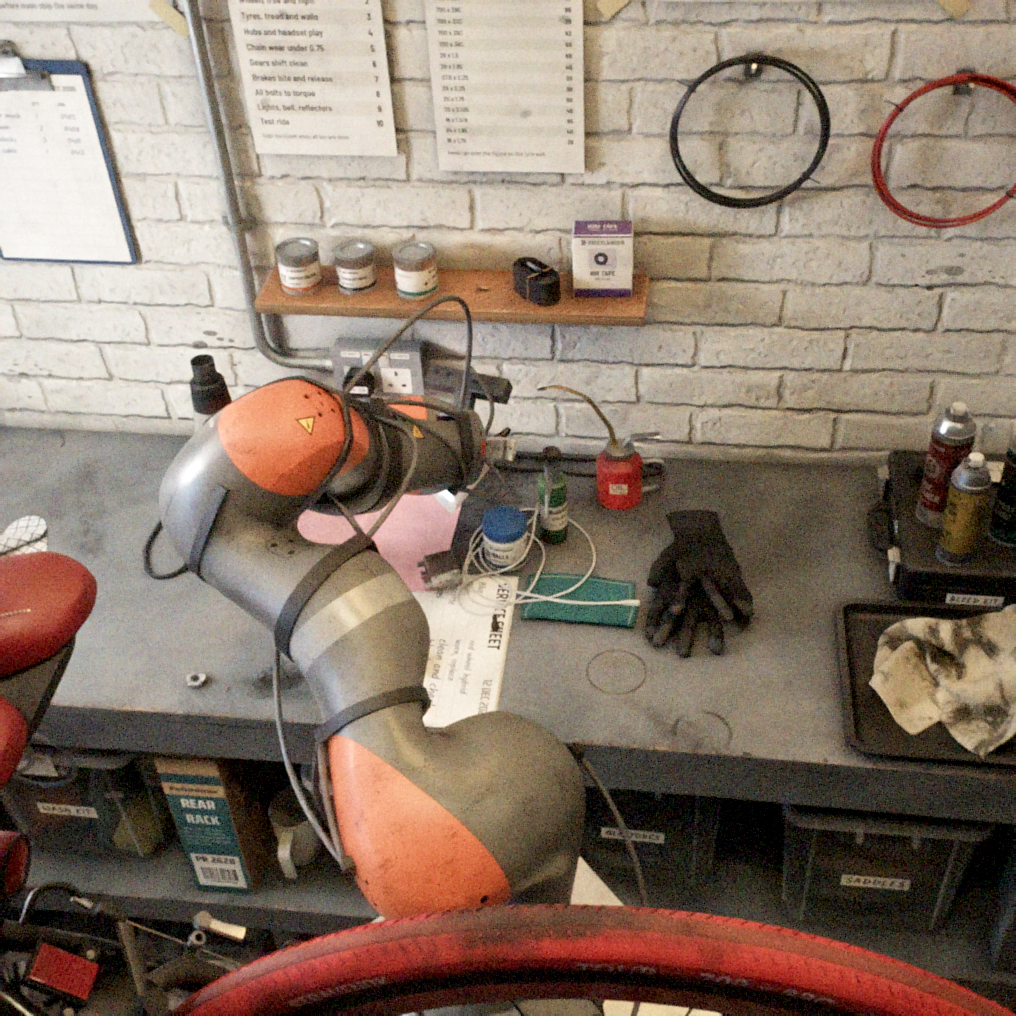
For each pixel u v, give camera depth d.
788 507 2.035
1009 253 1.846
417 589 1.926
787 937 0.681
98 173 1.954
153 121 1.897
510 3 1.708
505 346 2.058
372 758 1.198
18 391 2.256
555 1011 1.324
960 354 1.958
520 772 1.203
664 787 1.722
